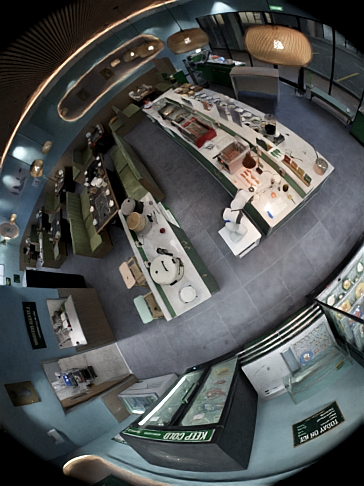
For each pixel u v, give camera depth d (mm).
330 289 1406
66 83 2594
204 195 3025
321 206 2004
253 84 2528
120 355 3155
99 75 3035
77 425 939
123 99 4385
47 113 3064
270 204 1714
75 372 3182
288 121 2444
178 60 3635
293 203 1583
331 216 1889
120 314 3356
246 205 2176
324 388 606
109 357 3294
